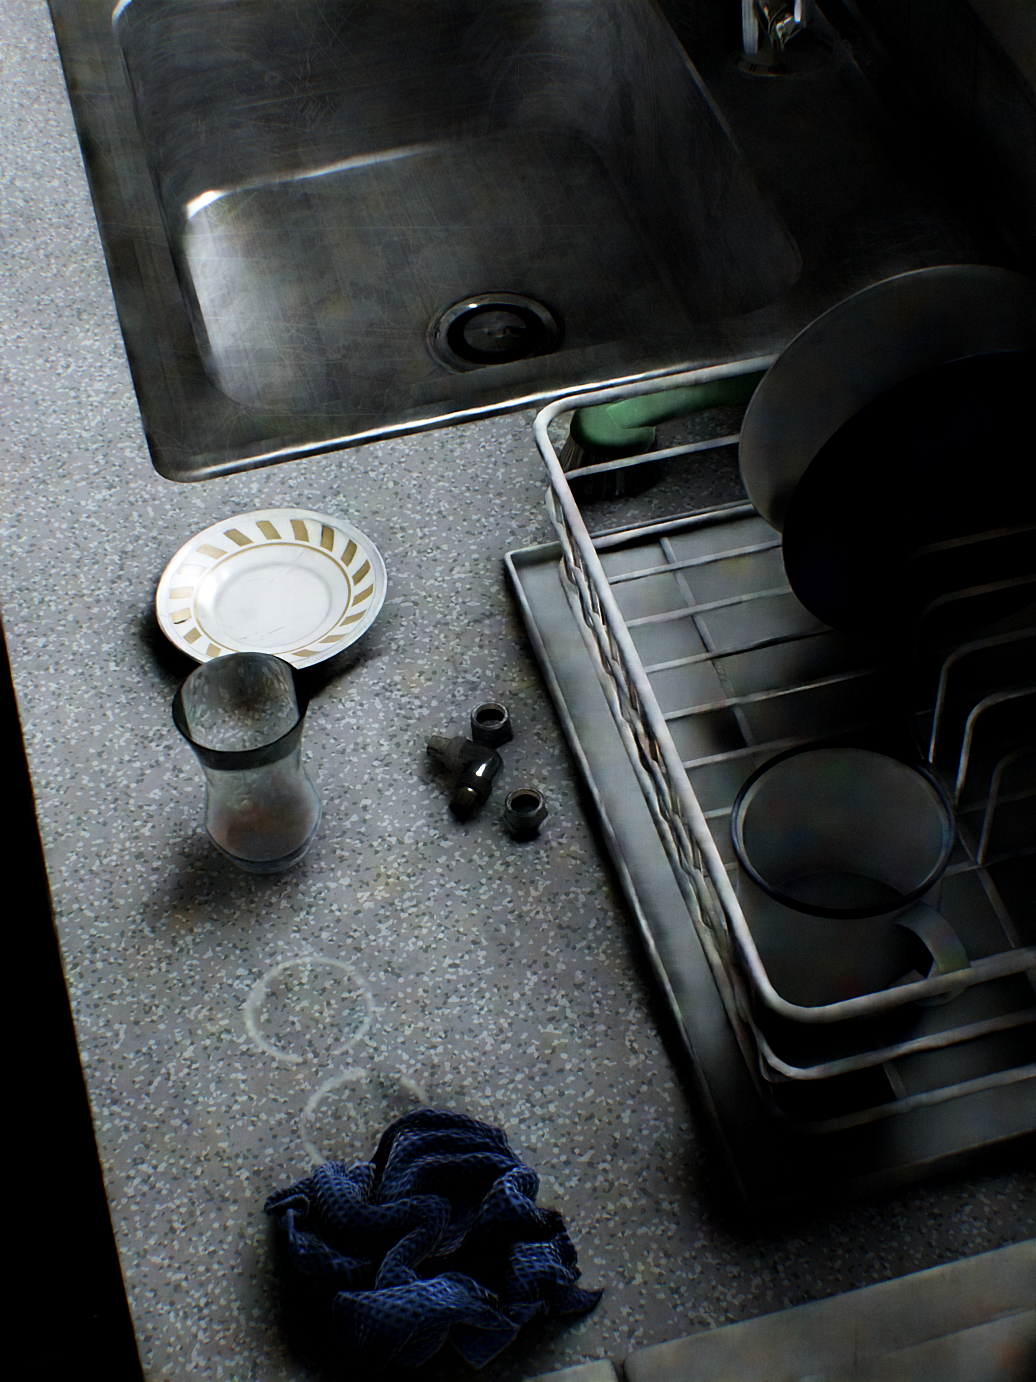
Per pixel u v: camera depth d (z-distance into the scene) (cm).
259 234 174.7
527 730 119.7
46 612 126.9
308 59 173.4
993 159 141.8
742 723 115.8
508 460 132.2
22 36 163.4
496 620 124.6
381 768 118.7
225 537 127.7
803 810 105.9
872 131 149.6
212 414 135.8
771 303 139.6
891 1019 107.1
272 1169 104.4
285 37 171.8
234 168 177.7
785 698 119.6
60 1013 221.9
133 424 136.1
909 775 102.7
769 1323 74.9
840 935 99.3
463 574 126.8
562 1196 102.7
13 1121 214.3
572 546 115.5
